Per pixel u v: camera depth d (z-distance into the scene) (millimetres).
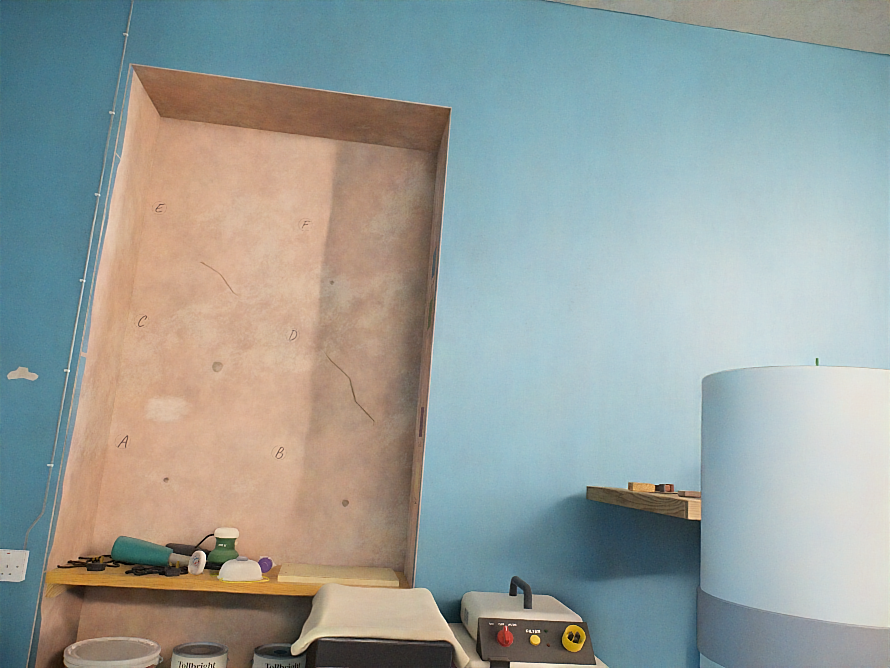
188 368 2654
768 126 2741
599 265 2540
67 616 2339
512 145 2575
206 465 2602
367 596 2005
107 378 2499
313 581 2276
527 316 2469
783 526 494
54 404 2202
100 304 2365
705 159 2677
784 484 499
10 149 2319
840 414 492
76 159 2344
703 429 585
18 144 2326
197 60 2463
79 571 2177
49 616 2191
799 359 2586
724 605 519
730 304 2586
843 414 491
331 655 1522
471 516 2321
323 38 2544
